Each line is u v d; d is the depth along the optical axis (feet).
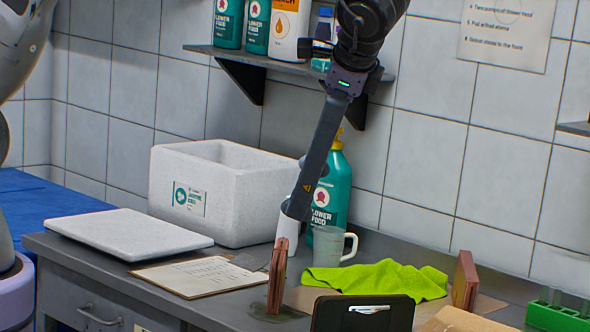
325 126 5.347
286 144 8.454
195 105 9.084
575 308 6.924
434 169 7.538
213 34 8.198
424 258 7.674
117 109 9.798
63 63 10.225
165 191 8.101
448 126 7.396
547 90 6.839
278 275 6.407
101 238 7.321
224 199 7.694
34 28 4.645
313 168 5.575
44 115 10.445
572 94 6.727
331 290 7.078
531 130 6.967
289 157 8.456
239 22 8.061
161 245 7.312
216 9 8.112
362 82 5.146
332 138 5.394
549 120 6.867
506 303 7.223
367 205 8.006
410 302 6.054
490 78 7.105
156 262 7.273
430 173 7.568
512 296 7.230
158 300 6.653
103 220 7.763
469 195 7.379
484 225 7.340
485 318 6.357
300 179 5.652
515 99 7.006
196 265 7.255
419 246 7.685
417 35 7.436
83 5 9.866
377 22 4.802
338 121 5.304
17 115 10.217
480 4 7.047
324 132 5.380
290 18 7.552
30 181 9.787
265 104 8.531
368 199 7.990
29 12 4.613
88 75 9.998
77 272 7.269
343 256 7.567
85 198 9.406
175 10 9.044
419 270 7.291
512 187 7.138
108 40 9.711
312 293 6.975
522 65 6.918
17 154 10.345
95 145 10.113
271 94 8.468
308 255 7.825
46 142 10.555
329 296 5.838
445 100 7.375
